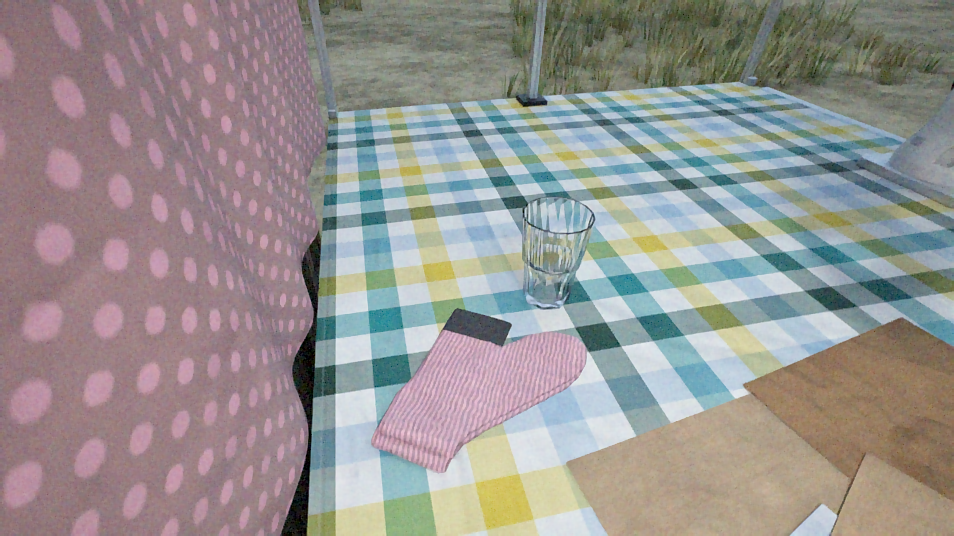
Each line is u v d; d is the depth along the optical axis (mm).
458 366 429
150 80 205
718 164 805
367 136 925
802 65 3997
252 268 360
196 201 231
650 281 550
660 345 469
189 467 214
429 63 4505
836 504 340
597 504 342
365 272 571
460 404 396
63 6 146
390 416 381
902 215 662
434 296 534
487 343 463
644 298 526
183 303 206
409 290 543
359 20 6520
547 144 880
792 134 909
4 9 124
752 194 717
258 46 451
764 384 425
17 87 127
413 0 8048
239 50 408
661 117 993
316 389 431
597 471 362
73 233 146
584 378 437
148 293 181
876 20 5896
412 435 364
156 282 186
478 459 373
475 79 4035
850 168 785
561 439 387
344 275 567
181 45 265
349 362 457
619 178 765
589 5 6581
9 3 126
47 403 140
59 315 142
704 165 802
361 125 975
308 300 492
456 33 5669
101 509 162
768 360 451
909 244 605
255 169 360
